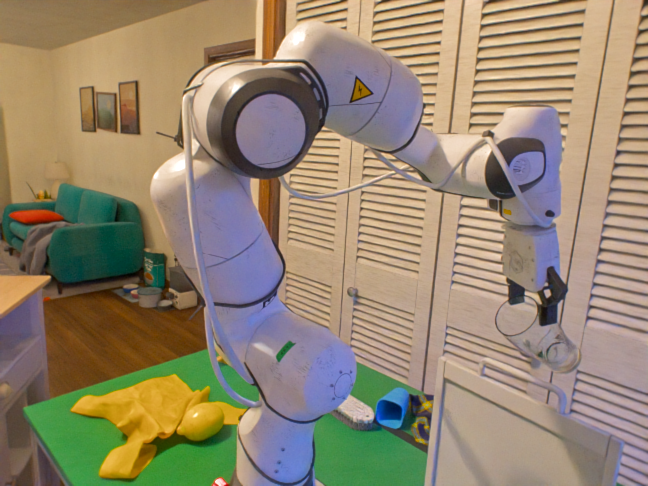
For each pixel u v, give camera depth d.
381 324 1.501
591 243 1.044
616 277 1.029
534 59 1.094
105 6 3.770
